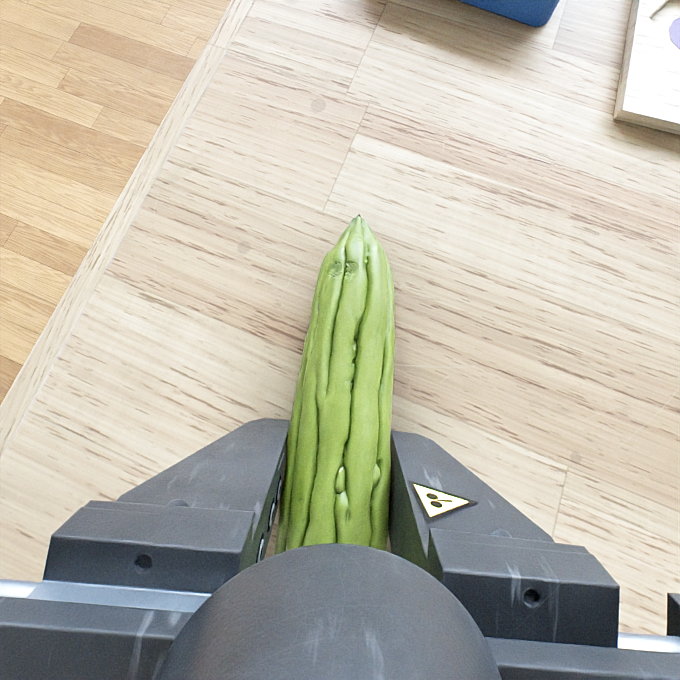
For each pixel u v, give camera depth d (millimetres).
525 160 202
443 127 208
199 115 213
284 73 219
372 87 215
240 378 177
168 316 185
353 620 55
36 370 222
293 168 204
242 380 177
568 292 184
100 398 177
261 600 60
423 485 123
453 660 55
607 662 72
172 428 173
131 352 181
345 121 210
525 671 69
